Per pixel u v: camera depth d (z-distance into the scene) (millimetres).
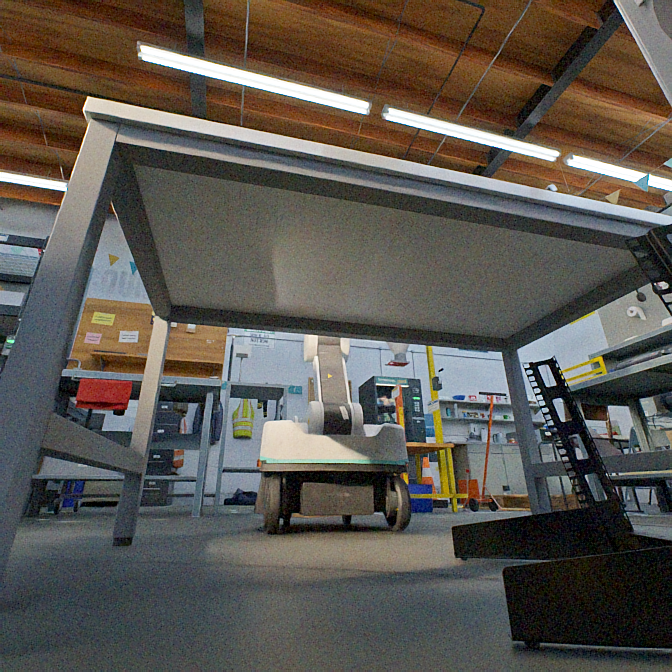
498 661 299
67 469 2381
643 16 372
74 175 591
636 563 324
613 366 3181
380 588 534
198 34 3837
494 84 4611
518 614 328
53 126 5162
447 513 2704
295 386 6283
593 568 329
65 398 2826
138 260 954
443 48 4018
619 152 5302
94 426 5305
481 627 375
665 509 2687
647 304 3025
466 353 7515
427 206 775
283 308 1301
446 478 3199
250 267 1068
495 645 331
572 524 751
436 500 3868
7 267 3037
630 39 3905
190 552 882
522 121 4872
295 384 6403
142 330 3228
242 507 4292
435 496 2857
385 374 6892
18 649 327
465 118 5033
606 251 992
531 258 1023
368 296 1223
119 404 2389
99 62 4347
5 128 5094
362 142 5391
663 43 351
